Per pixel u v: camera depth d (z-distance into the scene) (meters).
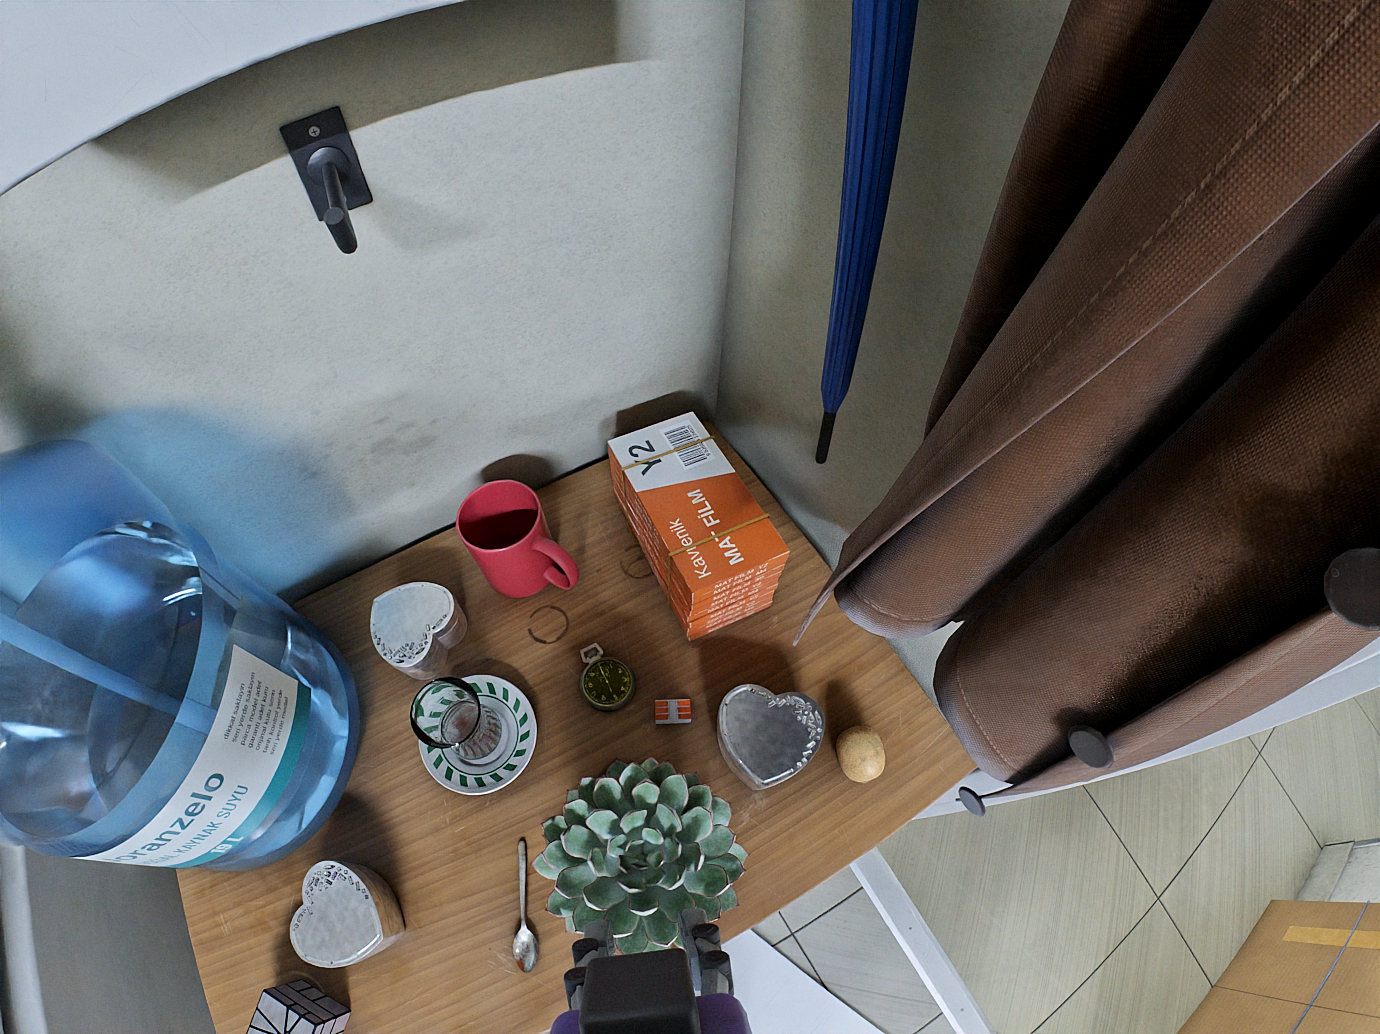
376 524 0.565
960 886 0.964
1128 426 0.113
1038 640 0.153
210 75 0.143
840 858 0.413
